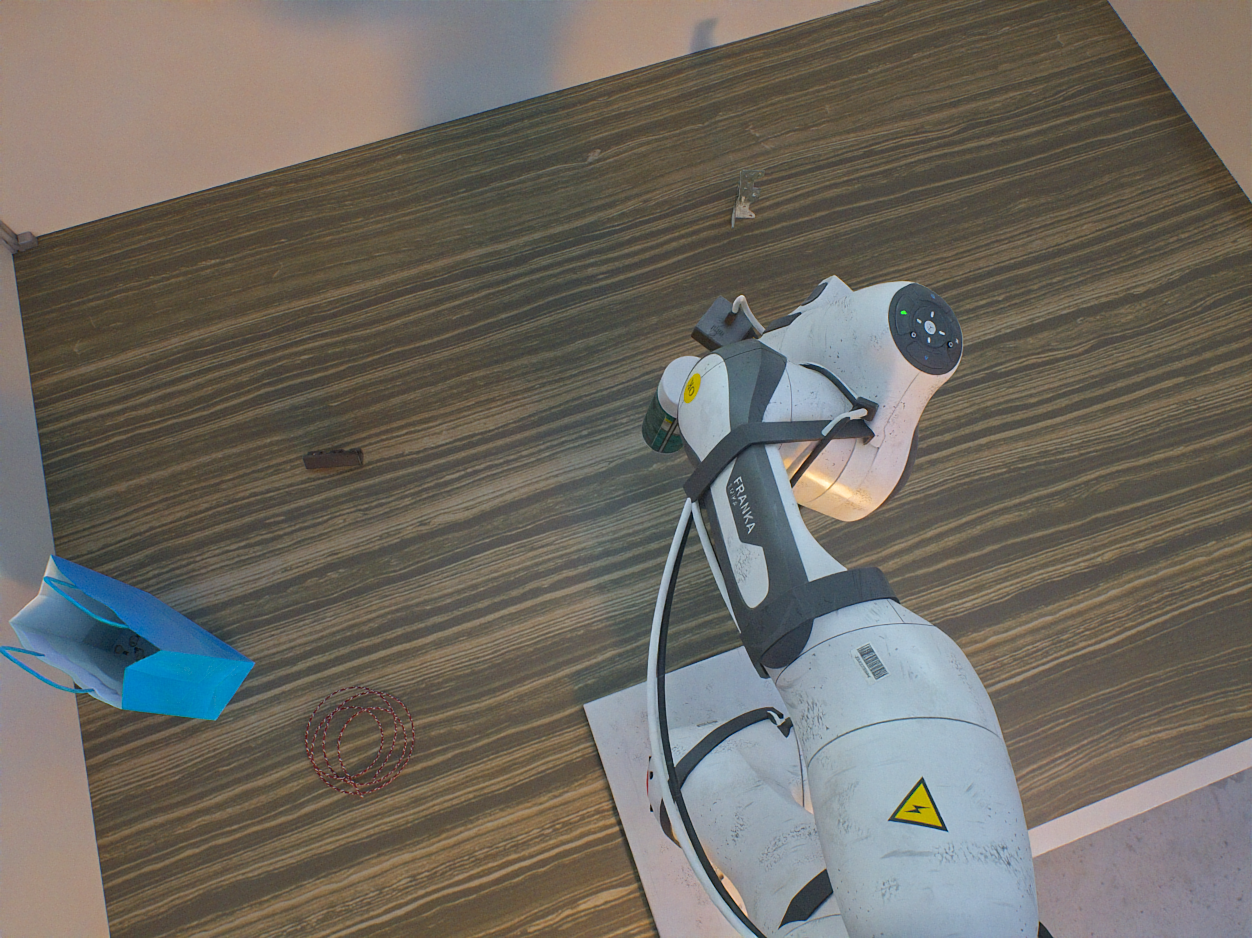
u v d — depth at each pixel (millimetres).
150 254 1382
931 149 1457
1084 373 1319
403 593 1202
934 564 1219
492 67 1401
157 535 1228
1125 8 1537
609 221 1407
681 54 1517
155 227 1399
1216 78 1412
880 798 440
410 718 1143
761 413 598
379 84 1355
